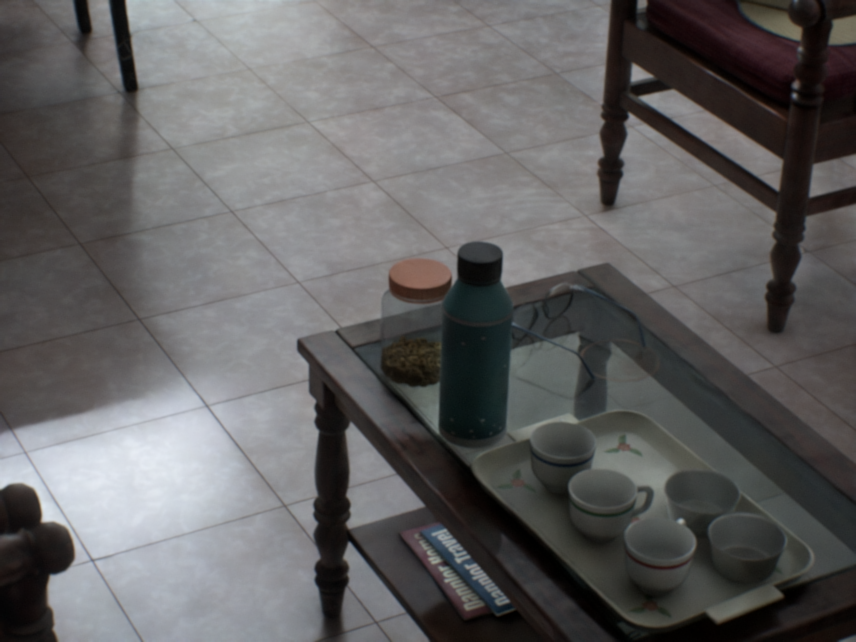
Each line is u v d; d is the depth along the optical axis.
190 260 3.627
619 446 2.352
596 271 2.728
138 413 3.186
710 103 3.465
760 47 3.385
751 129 3.375
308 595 2.798
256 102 4.233
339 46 4.508
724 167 3.479
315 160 3.998
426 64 4.433
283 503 2.986
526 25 4.647
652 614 2.083
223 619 2.747
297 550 2.887
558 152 4.061
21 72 4.336
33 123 4.113
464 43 4.543
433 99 4.271
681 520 2.133
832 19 3.163
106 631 2.719
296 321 3.449
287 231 3.734
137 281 3.555
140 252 3.648
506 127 4.158
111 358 3.328
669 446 2.342
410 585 2.584
